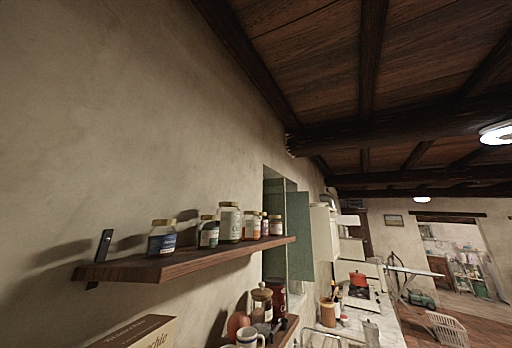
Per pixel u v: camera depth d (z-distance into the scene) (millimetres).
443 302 5562
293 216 1746
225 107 924
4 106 378
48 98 418
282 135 1639
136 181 529
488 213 5259
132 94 550
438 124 1318
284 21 870
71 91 447
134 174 526
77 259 428
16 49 401
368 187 4854
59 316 410
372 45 895
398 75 1192
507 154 2541
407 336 3780
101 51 506
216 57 909
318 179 2935
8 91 384
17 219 373
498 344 4005
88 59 482
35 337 389
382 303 2381
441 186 4530
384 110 1536
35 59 416
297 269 1637
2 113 375
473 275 6544
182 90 703
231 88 990
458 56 1098
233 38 853
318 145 1586
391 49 1020
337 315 1923
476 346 3826
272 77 1171
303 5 816
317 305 1968
